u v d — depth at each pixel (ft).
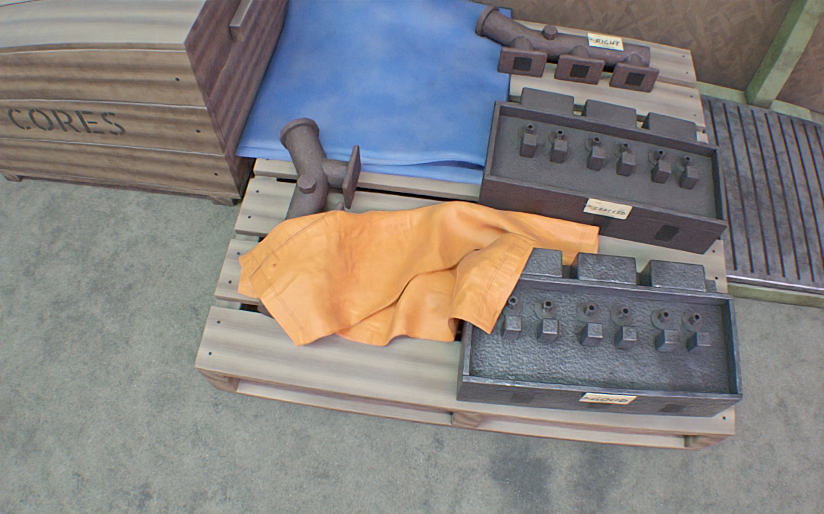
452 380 2.792
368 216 3.075
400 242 3.115
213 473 2.946
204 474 2.942
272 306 2.743
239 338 2.874
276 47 3.770
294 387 2.810
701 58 4.016
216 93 2.964
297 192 3.049
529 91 3.218
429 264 2.926
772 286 3.235
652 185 3.034
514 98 3.628
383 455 3.013
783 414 3.079
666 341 2.521
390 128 3.454
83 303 3.373
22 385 3.116
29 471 2.879
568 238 3.078
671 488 2.914
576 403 2.615
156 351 3.248
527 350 2.620
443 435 3.064
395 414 3.062
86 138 3.219
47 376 3.151
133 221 3.639
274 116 3.495
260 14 3.390
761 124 3.759
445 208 3.105
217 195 3.593
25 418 3.024
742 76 4.066
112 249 3.545
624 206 2.877
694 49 3.960
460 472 2.975
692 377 2.556
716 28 3.745
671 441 2.984
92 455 2.955
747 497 2.865
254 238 3.193
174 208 3.684
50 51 2.579
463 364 2.508
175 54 2.553
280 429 3.066
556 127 3.196
